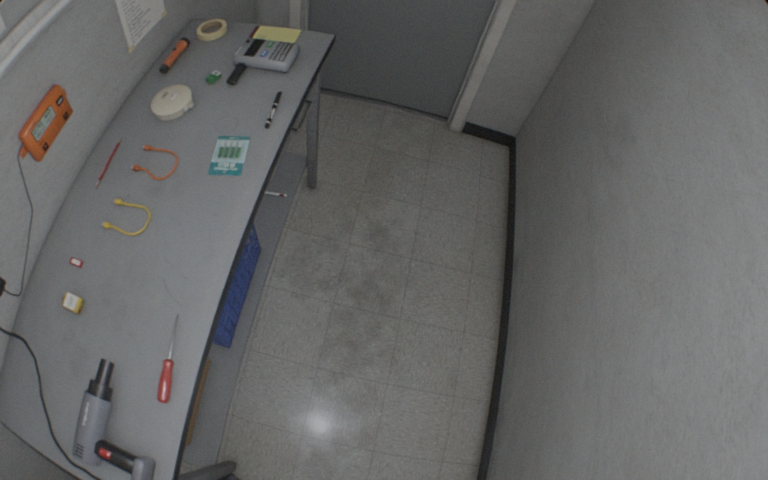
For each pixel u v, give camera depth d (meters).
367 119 2.312
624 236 1.037
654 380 0.750
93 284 0.786
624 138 1.109
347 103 2.347
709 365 0.584
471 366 1.784
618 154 1.138
